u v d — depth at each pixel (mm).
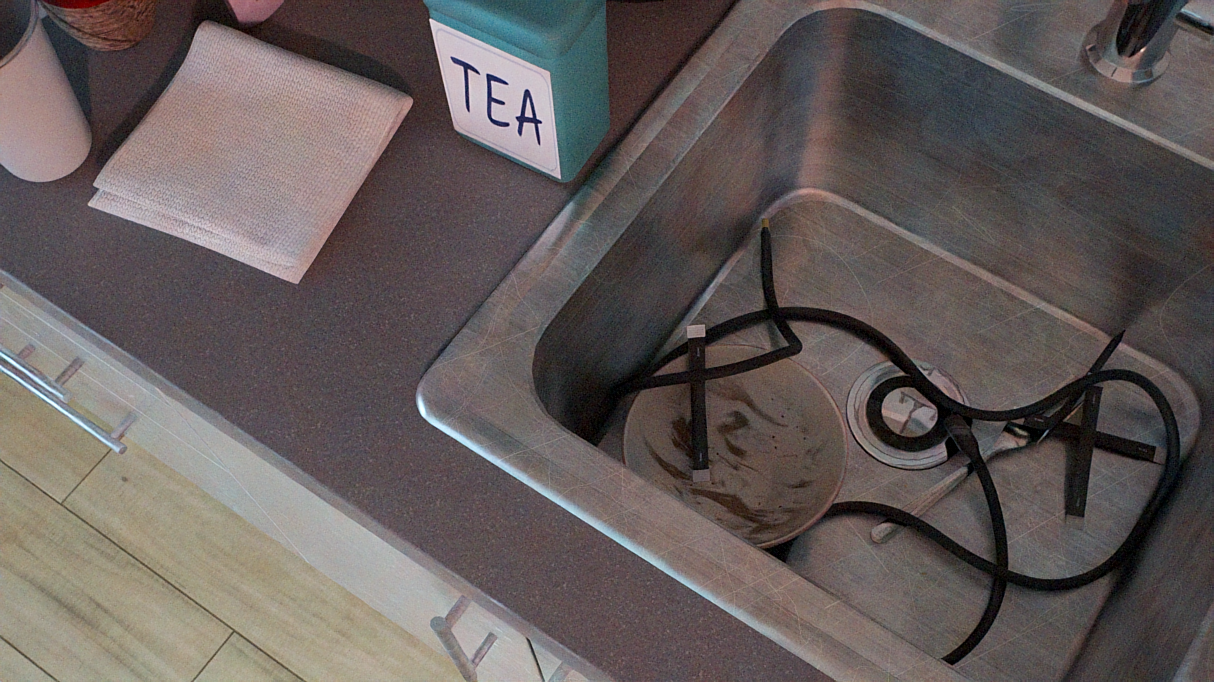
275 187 667
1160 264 738
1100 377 763
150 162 673
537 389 644
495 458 602
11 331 1260
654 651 563
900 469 780
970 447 764
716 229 792
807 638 559
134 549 1569
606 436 796
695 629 567
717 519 760
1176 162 673
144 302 648
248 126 684
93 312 647
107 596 1545
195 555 1564
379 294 646
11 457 1629
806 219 860
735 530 746
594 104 642
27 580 1557
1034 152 728
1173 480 762
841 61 757
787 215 862
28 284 655
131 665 1507
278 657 1505
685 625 567
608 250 654
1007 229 793
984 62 698
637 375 807
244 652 1509
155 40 723
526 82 600
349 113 681
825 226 857
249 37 703
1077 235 760
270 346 635
